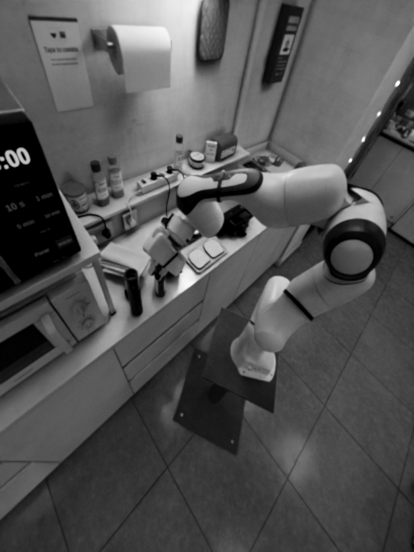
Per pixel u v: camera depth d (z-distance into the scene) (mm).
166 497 1267
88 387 912
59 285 621
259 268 1943
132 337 934
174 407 1524
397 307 2335
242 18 1069
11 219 398
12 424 653
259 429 1523
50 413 814
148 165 1181
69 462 1291
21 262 456
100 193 957
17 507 1164
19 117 336
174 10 848
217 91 1219
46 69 694
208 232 642
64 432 1005
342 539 1274
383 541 1295
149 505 1239
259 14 1097
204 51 1001
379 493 1419
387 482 1458
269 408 870
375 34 1191
